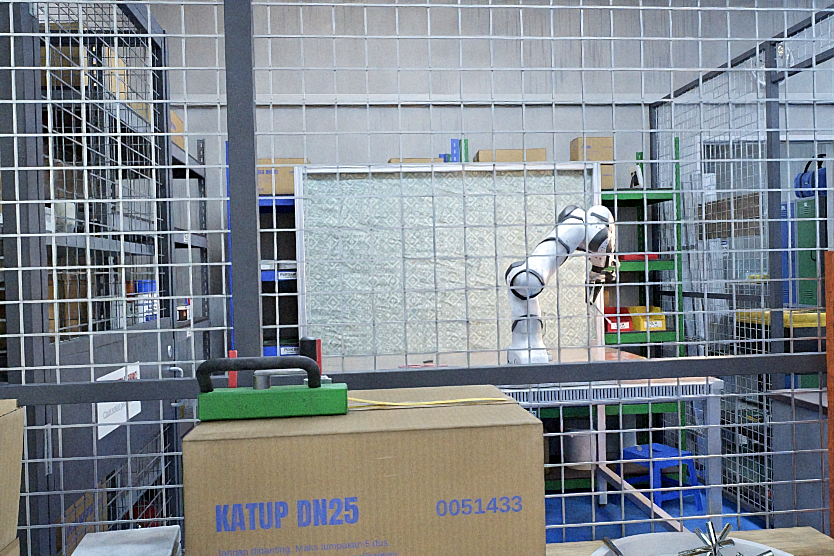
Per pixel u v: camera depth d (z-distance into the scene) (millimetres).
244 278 1106
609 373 1171
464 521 814
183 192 4294
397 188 3816
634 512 3786
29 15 1165
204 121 4302
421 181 3826
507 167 3823
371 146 4404
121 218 1106
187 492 783
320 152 4373
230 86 1101
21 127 1137
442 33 4441
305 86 4360
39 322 1170
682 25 4596
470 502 815
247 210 1105
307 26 4358
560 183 3888
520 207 3871
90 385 1089
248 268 1106
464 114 4460
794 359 1203
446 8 4442
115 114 2264
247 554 789
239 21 1101
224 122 4314
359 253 3803
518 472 820
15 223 1138
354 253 3801
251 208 1106
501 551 819
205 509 784
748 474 3833
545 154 4072
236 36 1101
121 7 1724
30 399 1080
